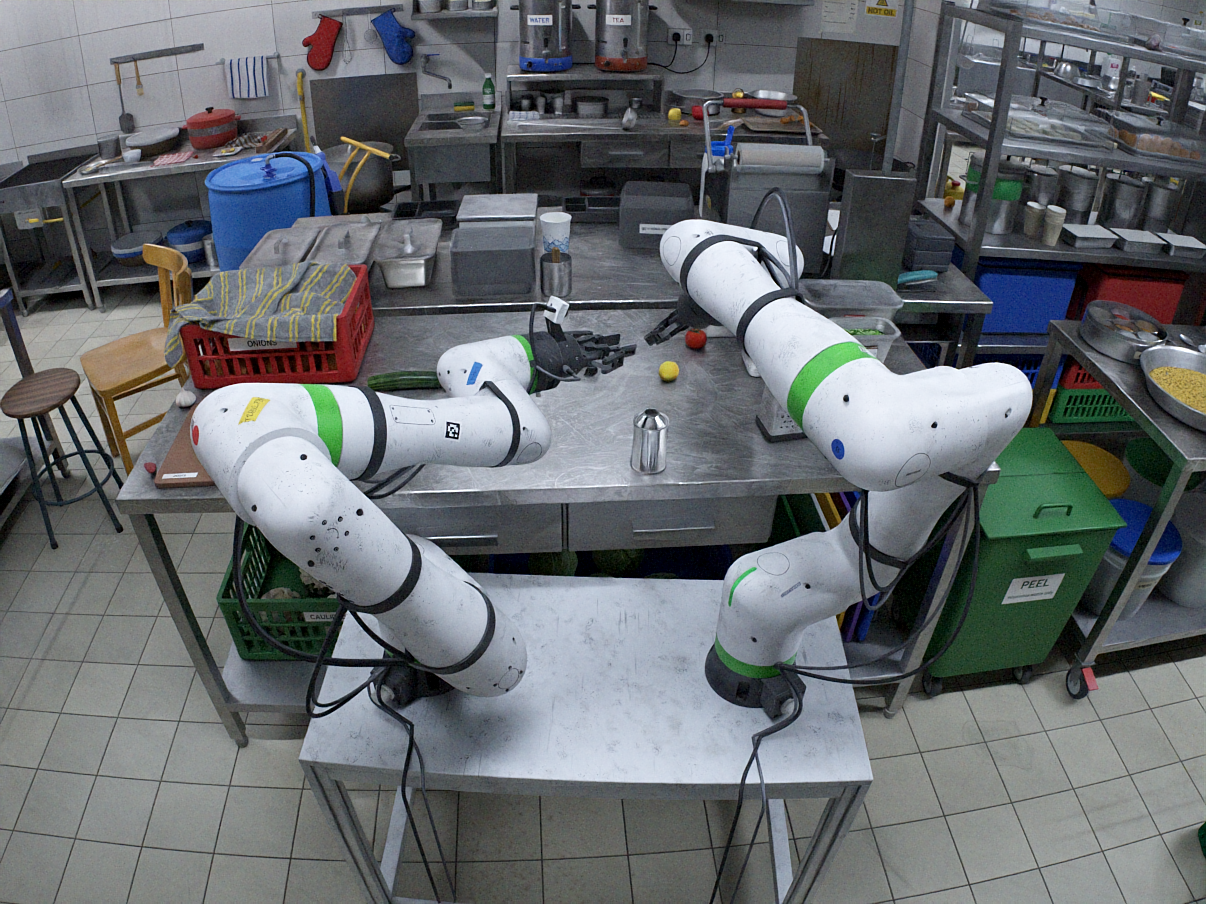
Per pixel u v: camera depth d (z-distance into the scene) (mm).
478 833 1817
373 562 843
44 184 3692
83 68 3857
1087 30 2145
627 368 1888
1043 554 1775
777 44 4169
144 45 3844
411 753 1195
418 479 1537
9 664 2119
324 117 4220
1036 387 2295
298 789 1888
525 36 3816
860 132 4483
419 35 4016
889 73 4279
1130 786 1840
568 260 2202
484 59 4124
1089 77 5706
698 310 1338
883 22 4106
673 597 1481
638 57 3898
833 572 1197
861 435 854
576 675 1331
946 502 1062
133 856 1674
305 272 1931
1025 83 6947
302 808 1842
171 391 3433
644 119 3894
